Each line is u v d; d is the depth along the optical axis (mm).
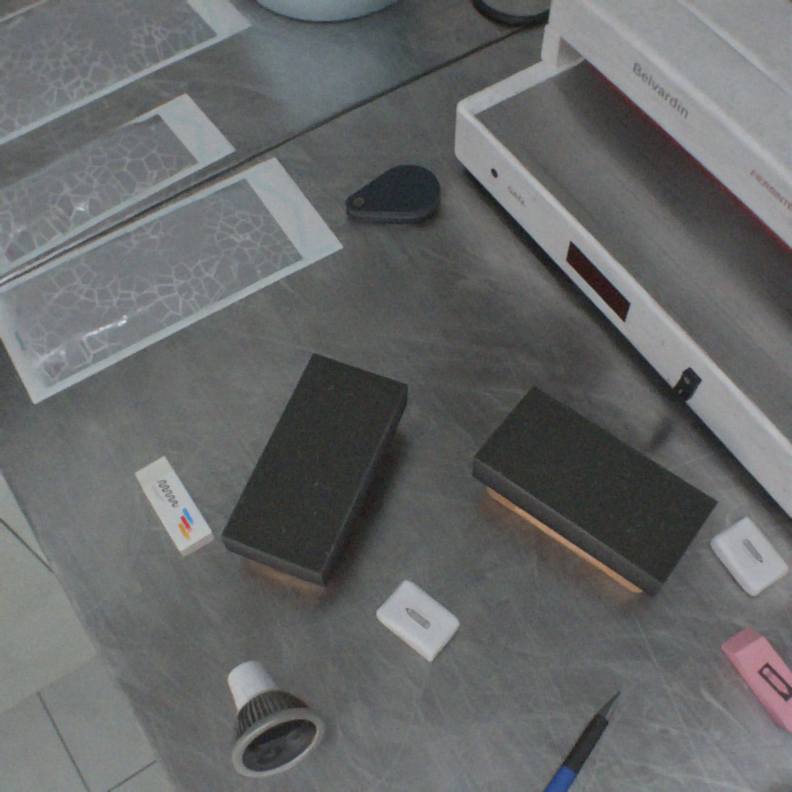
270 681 506
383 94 740
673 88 568
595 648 538
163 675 527
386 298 647
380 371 620
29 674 1224
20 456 588
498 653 536
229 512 573
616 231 596
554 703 524
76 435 596
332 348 628
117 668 529
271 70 747
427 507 577
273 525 521
